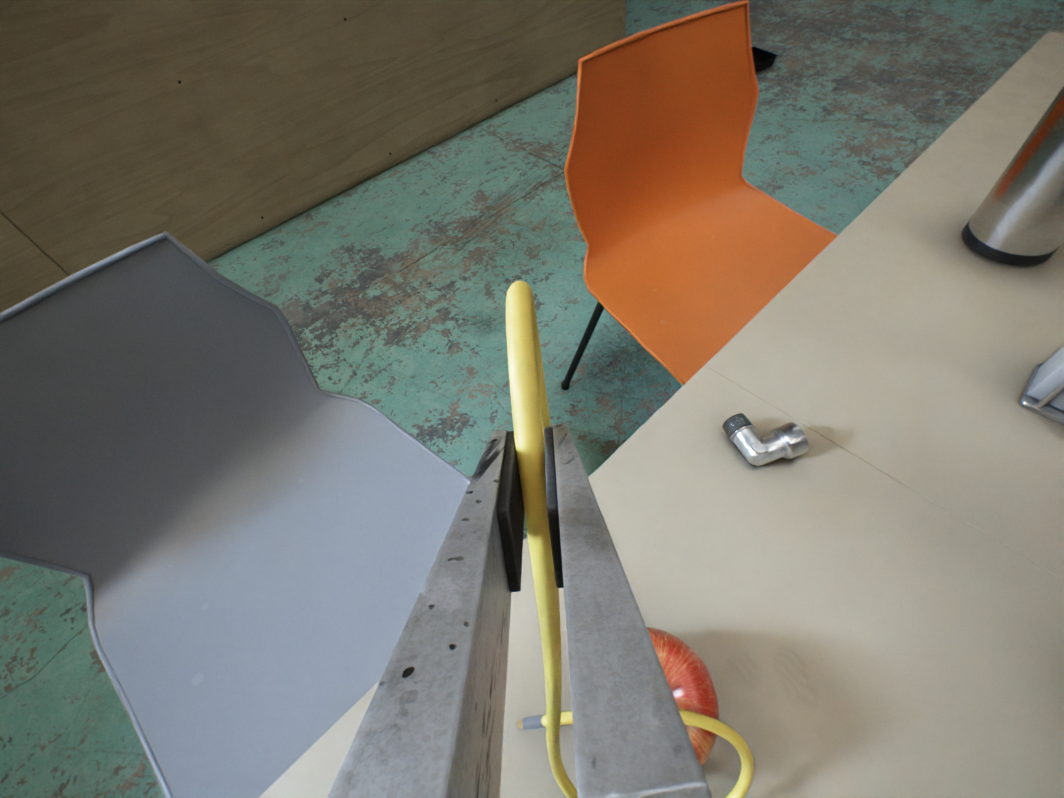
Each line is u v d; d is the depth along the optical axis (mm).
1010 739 282
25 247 1541
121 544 671
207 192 1781
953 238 526
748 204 1028
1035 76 701
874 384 430
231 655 622
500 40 2197
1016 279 484
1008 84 696
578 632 53
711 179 1010
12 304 1598
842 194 1764
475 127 2343
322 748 314
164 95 1556
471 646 53
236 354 700
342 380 1484
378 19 1832
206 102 1635
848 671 309
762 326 481
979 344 443
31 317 539
